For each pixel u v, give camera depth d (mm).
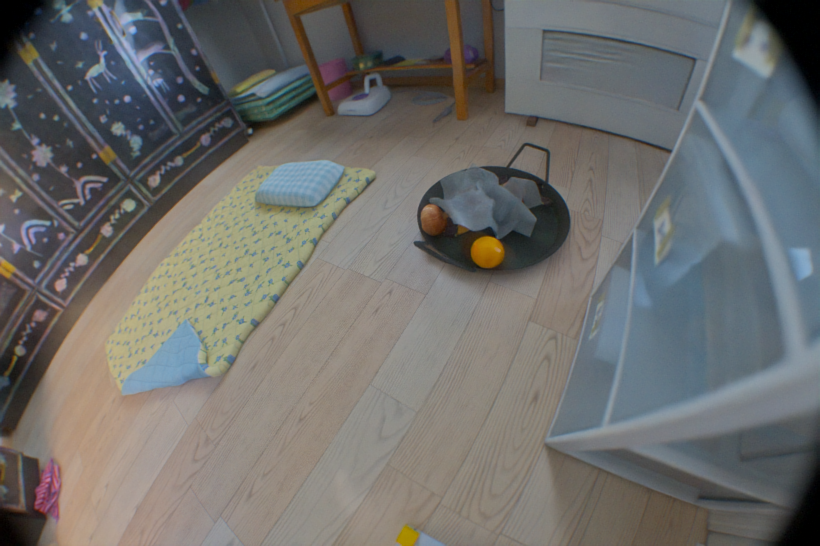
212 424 515
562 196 684
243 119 1585
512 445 396
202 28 1246
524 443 393
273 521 384
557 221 626
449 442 422
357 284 653
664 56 496
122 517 390
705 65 423
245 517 391
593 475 333
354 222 785
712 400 91
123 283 973
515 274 578
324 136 1231
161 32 765
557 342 475
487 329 523
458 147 918
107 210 933
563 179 723
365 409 484
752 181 93
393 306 598
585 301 505
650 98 636
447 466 400
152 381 573
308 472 432
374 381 512
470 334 525
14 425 614
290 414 503
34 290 699
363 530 361
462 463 398
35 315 710
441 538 335
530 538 305
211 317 683
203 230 965
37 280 698
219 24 1322
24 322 662
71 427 573
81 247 866
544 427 399
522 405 429
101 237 945
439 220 628
